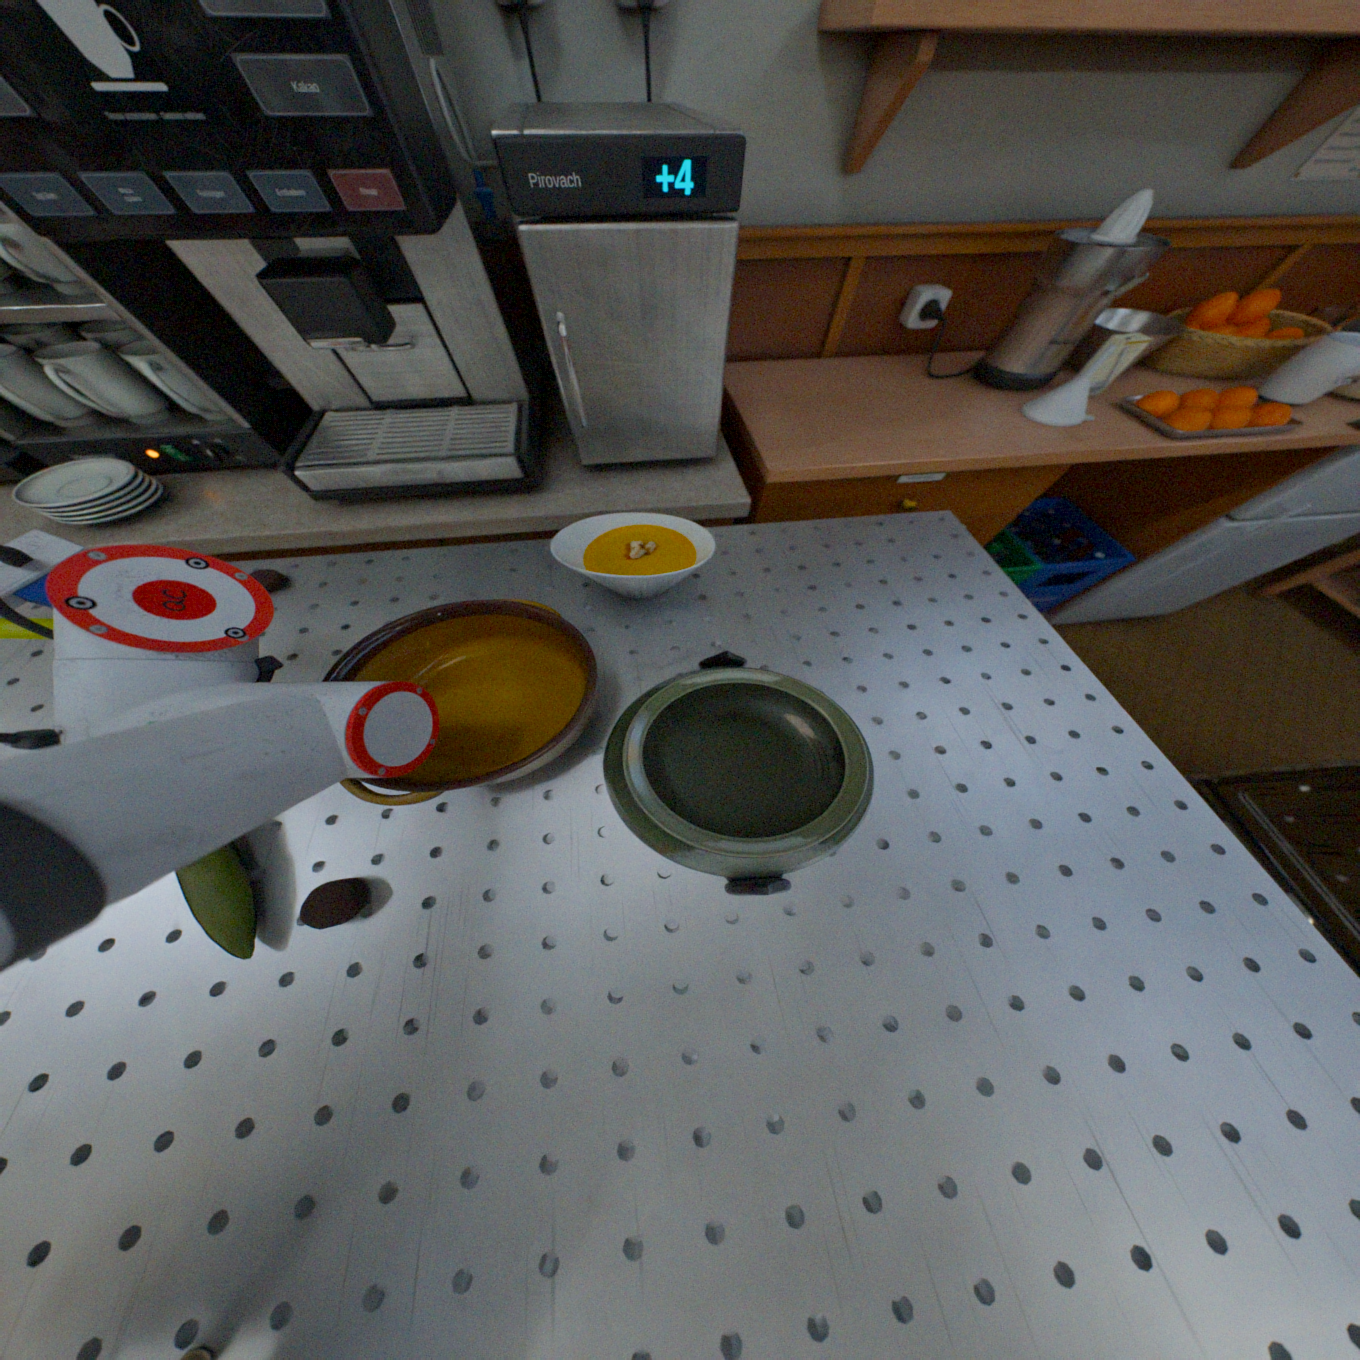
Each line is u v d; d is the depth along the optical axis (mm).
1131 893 343
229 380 576
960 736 422
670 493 636
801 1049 288
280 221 343
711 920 331
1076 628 1584
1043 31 501
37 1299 229
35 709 437
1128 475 1176
